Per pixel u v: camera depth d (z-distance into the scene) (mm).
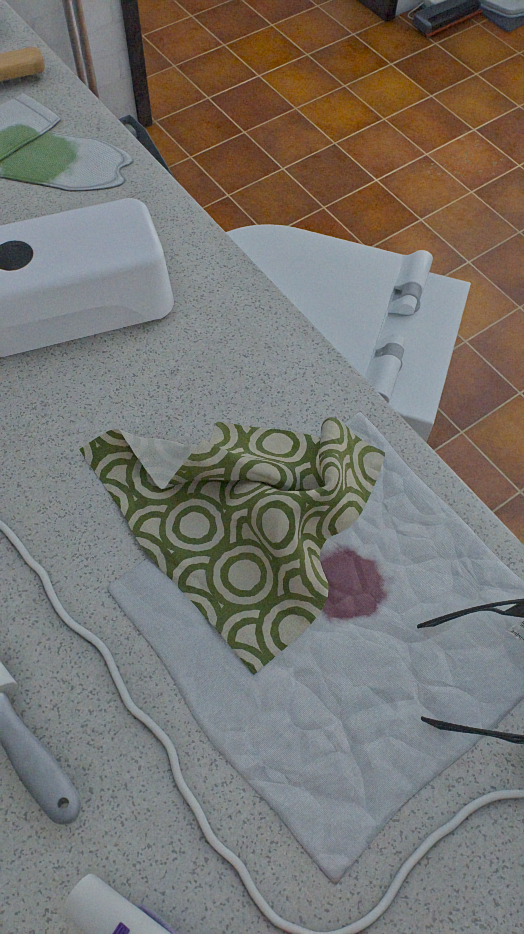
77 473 800
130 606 731
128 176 1013
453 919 613
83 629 714
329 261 1569
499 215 2271
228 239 962
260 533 731
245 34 2670
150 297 857
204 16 2715
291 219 2247
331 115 2473
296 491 723
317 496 714
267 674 703
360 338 1475
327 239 1601
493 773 667
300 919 611
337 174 2342
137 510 775
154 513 775
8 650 710
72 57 2115
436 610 736
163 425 830
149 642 715
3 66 1064
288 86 2539
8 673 670
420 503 790
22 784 655
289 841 638
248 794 655
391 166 2364
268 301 916
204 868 627
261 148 2391
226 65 2585
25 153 1024
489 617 733
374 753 672
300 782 659
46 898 615
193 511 778
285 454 806
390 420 838
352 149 2397
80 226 837
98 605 732
